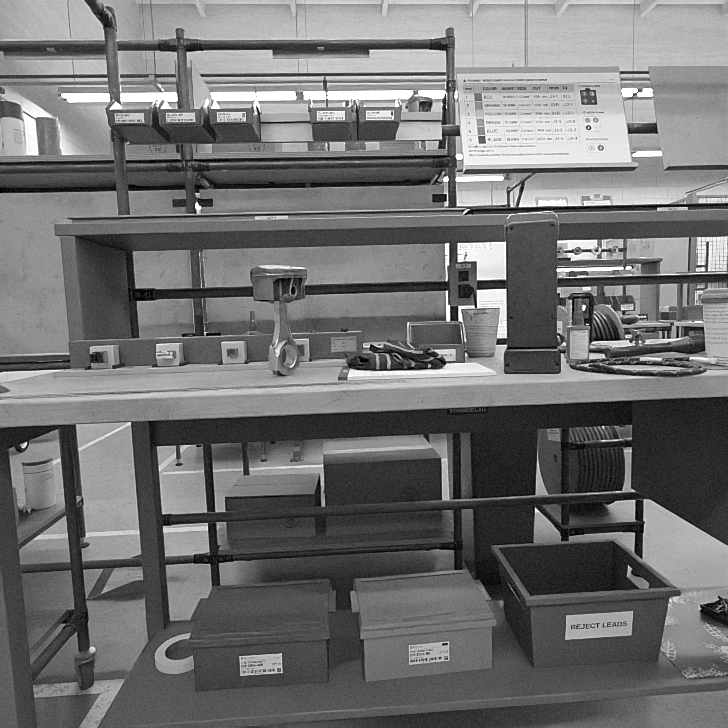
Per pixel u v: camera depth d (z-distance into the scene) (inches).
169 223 41.81
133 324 52.95
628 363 32.56
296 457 139.85
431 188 64.96
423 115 52.22
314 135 50.07
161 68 330.80
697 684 42.46
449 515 75.16
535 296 29.50
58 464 143.79
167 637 50.97
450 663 44.62
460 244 155.18
